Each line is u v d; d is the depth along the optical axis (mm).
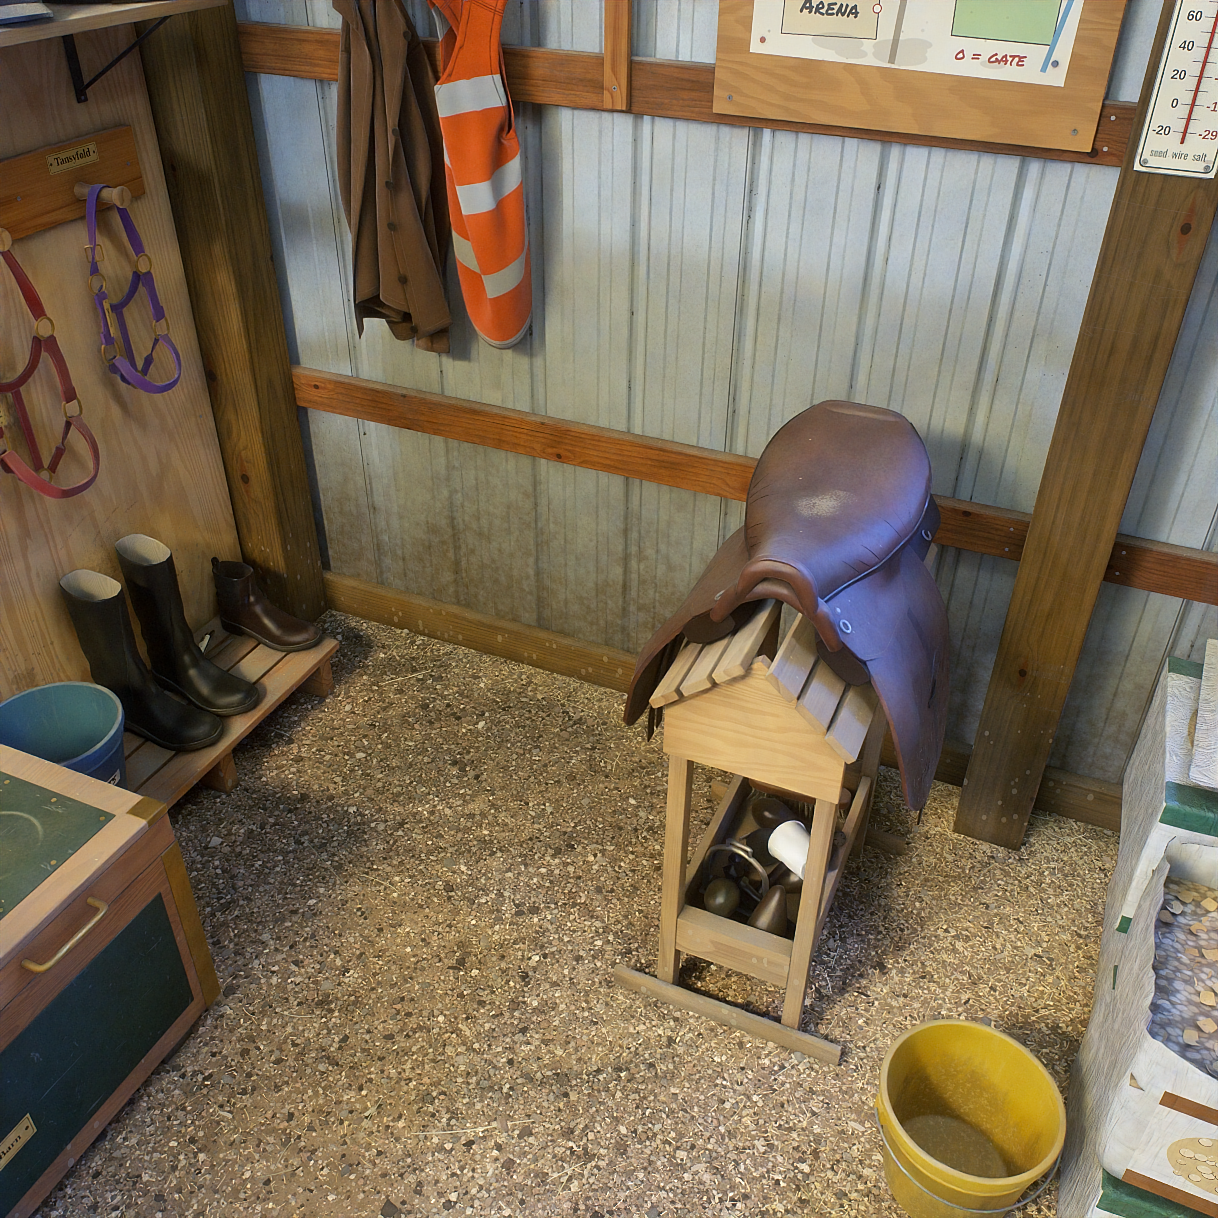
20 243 2079
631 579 2688
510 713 2741
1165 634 2207
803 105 1916
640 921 2235
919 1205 1725
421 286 2281
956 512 2203
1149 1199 1506
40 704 2263
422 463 2737
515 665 2889
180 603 2465
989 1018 2061
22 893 1614
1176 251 1691
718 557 1890
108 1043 1772
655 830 2433
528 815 2465
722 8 1887
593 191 2203
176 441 2568
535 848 2388
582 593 2746
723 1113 1908
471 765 2591
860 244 2049
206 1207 1770
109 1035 1770
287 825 2432
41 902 1603
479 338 2481
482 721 2715
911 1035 1787
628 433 2442
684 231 2170
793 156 2016
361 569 3014
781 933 1964
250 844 2386
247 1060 1977
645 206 2196
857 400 2227
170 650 2506
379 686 2813
